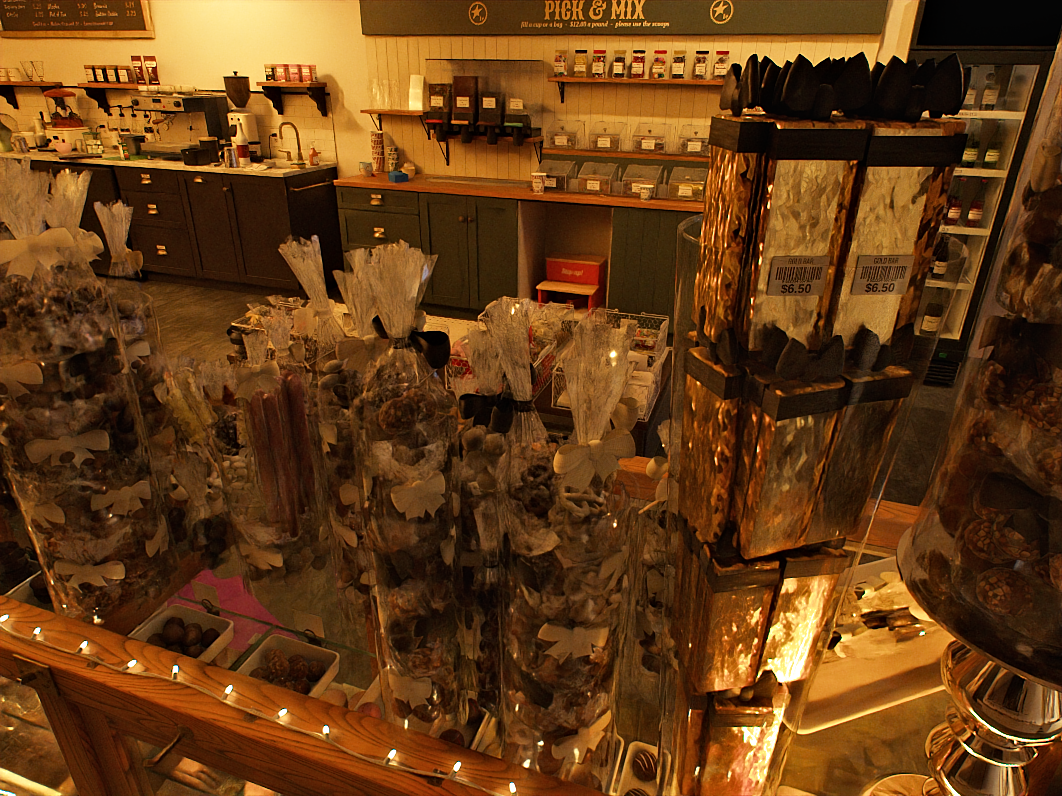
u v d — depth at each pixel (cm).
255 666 104.8
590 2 411.4
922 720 186.4
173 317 473.4
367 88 485.7
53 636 76.7
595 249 475.7
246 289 523.8
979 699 46.7
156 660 73.8
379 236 463.9
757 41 394.5
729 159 37.5
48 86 562.3
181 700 69.2
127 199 518.8
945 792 51.8
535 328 290.9
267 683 71.3
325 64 488.8
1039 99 316.9
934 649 75.8
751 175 36.9
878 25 370.2
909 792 59.3
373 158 490.4
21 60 575.3
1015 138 334.8
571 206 469.2
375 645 150.2
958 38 317.4
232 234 498.6
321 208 508.6
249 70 510.2
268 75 491.6
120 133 570.8
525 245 448.3
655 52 405.7
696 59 401.5
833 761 86.3
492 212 434.0
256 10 489.6
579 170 436.4
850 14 372.3
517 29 431.0
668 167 418.1
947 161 35.9
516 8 426.3
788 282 38.0
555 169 441.2
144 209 517.2
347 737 65.7
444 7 440.2
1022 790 49.7
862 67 34.0
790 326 39.2
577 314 452.4
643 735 95.5
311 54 489.3
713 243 40.3
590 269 451.9
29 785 114.6
